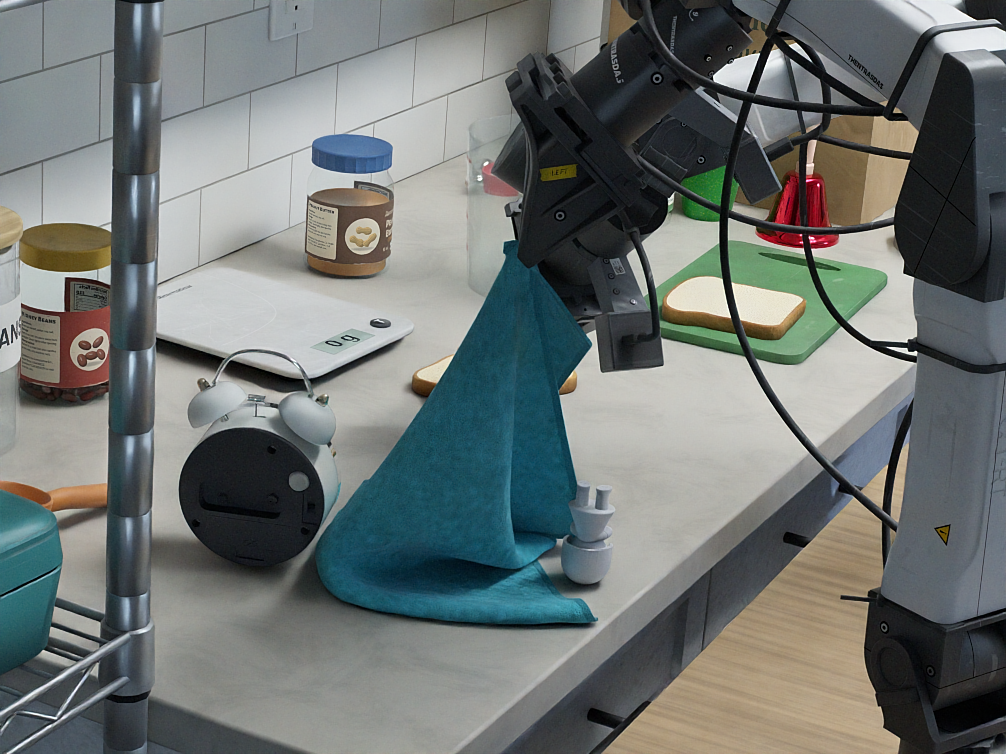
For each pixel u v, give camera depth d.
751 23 2.437
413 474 1.567
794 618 1.698
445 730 1.434
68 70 1.948
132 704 1.391
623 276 1.747
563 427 1.631
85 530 1.654
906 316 2.205
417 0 2.430
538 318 1.586
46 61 1.919
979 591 1.374
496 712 1.460
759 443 1.892
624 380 1.999
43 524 1.309
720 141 1.526
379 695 1.468
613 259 1.752
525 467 1.651
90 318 1.833
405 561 1.621
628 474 1.815
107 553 1.365
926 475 1.369
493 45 2.601
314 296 2.083
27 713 1.300
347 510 1.586
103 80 1.993
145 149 1.273
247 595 1.581
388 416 1.887
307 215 2.184
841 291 2.227
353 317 2.040
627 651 1.701
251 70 2.188
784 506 1.942
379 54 2.387
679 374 2.022
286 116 2.260
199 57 2.109
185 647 1.507
